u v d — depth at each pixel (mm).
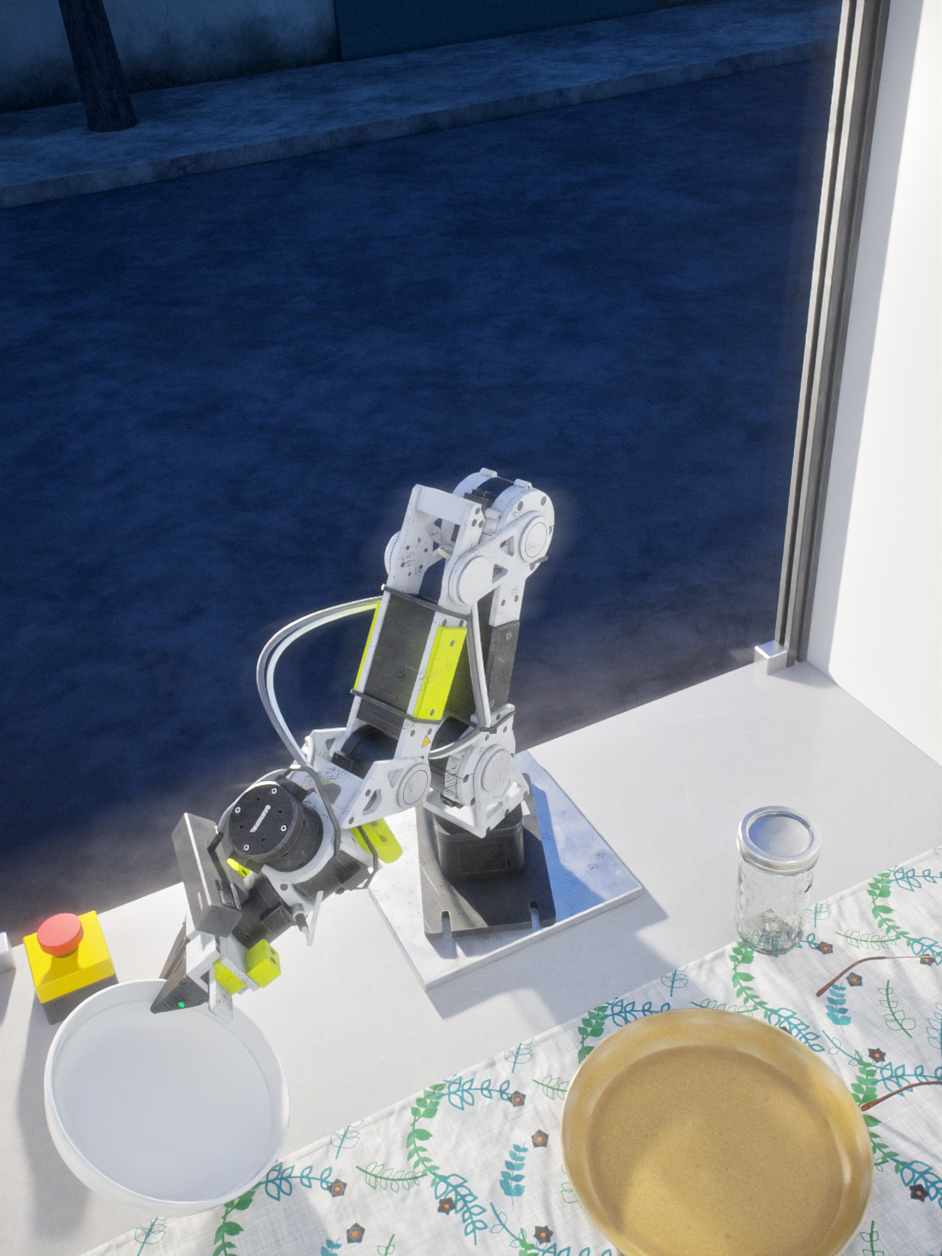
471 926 1159
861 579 1356
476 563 992
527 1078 1048
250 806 955
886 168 1140
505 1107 1027
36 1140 1032
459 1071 1059
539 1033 1085
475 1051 1074
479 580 1004
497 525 1027
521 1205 957
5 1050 1107
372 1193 973
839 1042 1059
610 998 1111
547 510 1071
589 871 1221
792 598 1434
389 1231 947
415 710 1007
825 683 1461
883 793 1304
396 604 1023
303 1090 1054
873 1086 1023
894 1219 932
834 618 1423
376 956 1167
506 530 1020
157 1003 1019
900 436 1231
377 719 1032
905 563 1283
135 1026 1026
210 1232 956
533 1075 1050
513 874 1210
